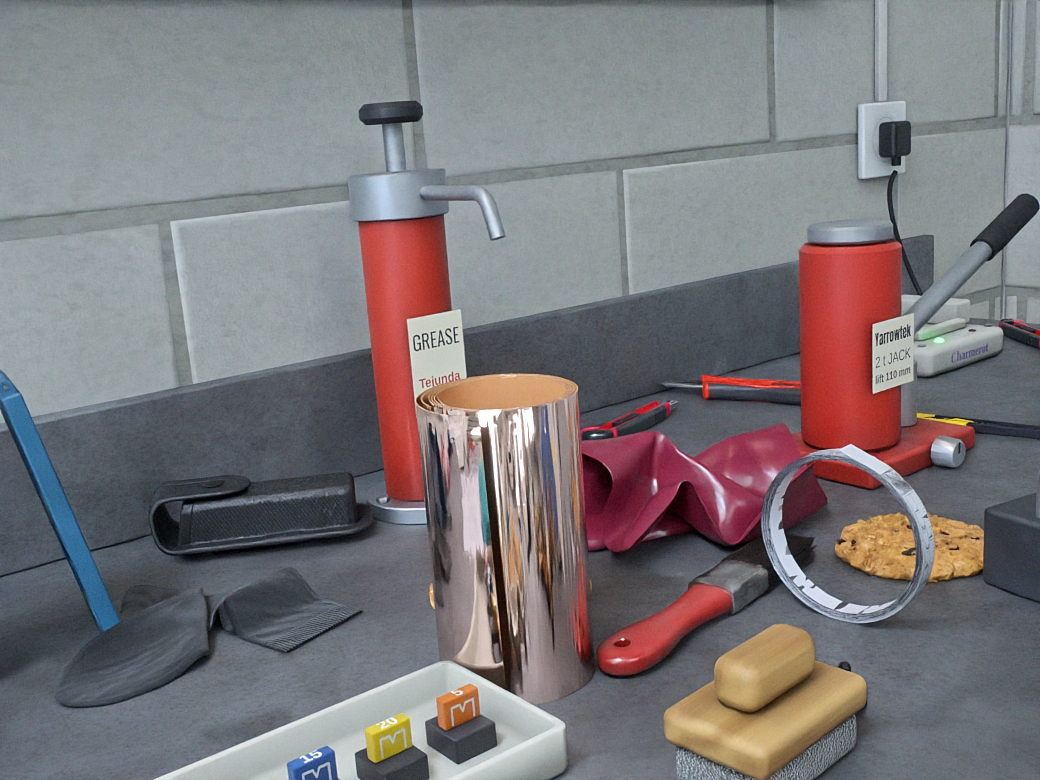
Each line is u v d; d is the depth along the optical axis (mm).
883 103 1312
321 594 694
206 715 557
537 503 523
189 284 837
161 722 554
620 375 1095
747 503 734
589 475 758
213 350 855
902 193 1380
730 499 732
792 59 1220
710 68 1144
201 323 847
